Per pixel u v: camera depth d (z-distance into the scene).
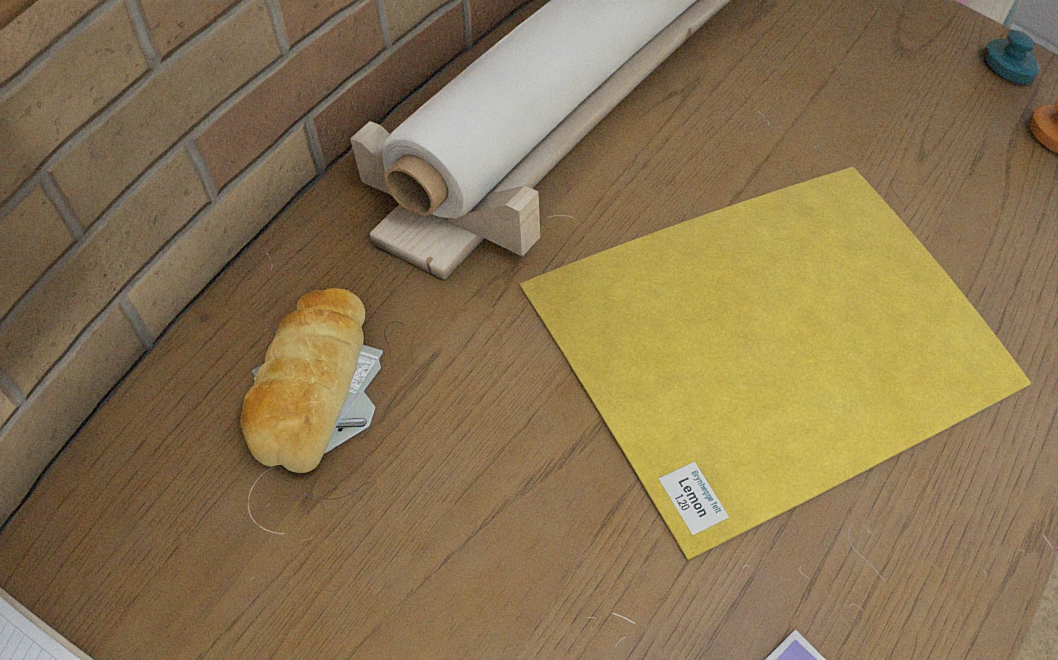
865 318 0.594
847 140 0.667
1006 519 0.538
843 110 0.682
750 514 0.541
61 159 0.451
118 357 0.601
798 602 0.522
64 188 0.467
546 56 0.574
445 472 0.559
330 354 0.553
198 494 0.558
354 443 0.568
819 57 0.712
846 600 0.522
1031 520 0.538
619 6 0.602
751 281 0.606
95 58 0.424
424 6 0.655
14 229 0.450
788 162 0.656
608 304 0.600
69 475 0.567
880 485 0.549
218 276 0.652
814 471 0.550
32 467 0.576
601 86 0.673
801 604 0.522
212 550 0.544
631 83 0.677
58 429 0.582
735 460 0.554
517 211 0.560
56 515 0.556
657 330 0.591
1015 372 0.577
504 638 0.519
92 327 0.560
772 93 0.690
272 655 0.518
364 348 0.590
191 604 0.531
